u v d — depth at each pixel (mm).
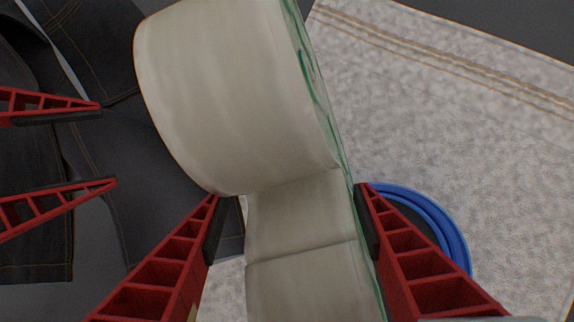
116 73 382
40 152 375
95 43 388
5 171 380
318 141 86
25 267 364
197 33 79
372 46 367
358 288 94
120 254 361
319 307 96
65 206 123
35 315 359
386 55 365
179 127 84
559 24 360
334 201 115
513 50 355
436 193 342
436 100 354
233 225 349
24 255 366
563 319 318
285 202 125
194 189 353
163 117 83
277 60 75
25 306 361
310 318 96
